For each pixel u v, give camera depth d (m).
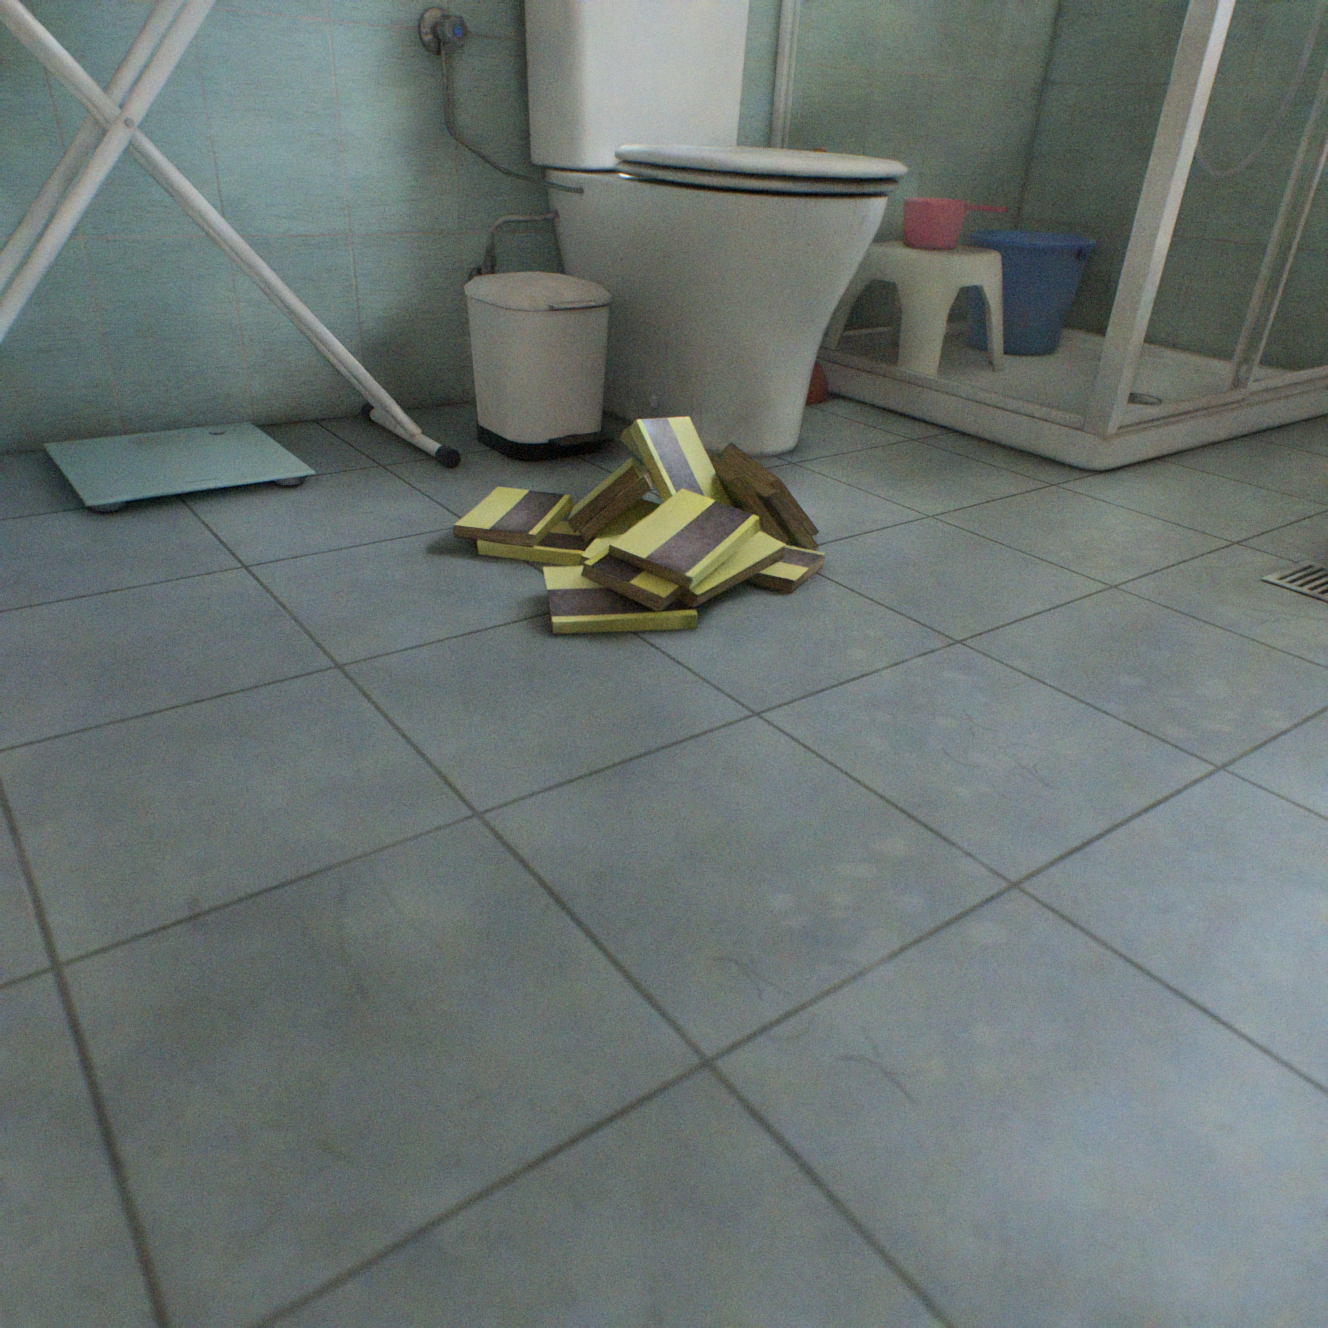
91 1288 0.503
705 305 1.647
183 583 1.211
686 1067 0.629
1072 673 1.111
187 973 0.679
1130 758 0.965
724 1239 0.536
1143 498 1.658
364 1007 0.660
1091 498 1.648
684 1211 0.548
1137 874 0.814
